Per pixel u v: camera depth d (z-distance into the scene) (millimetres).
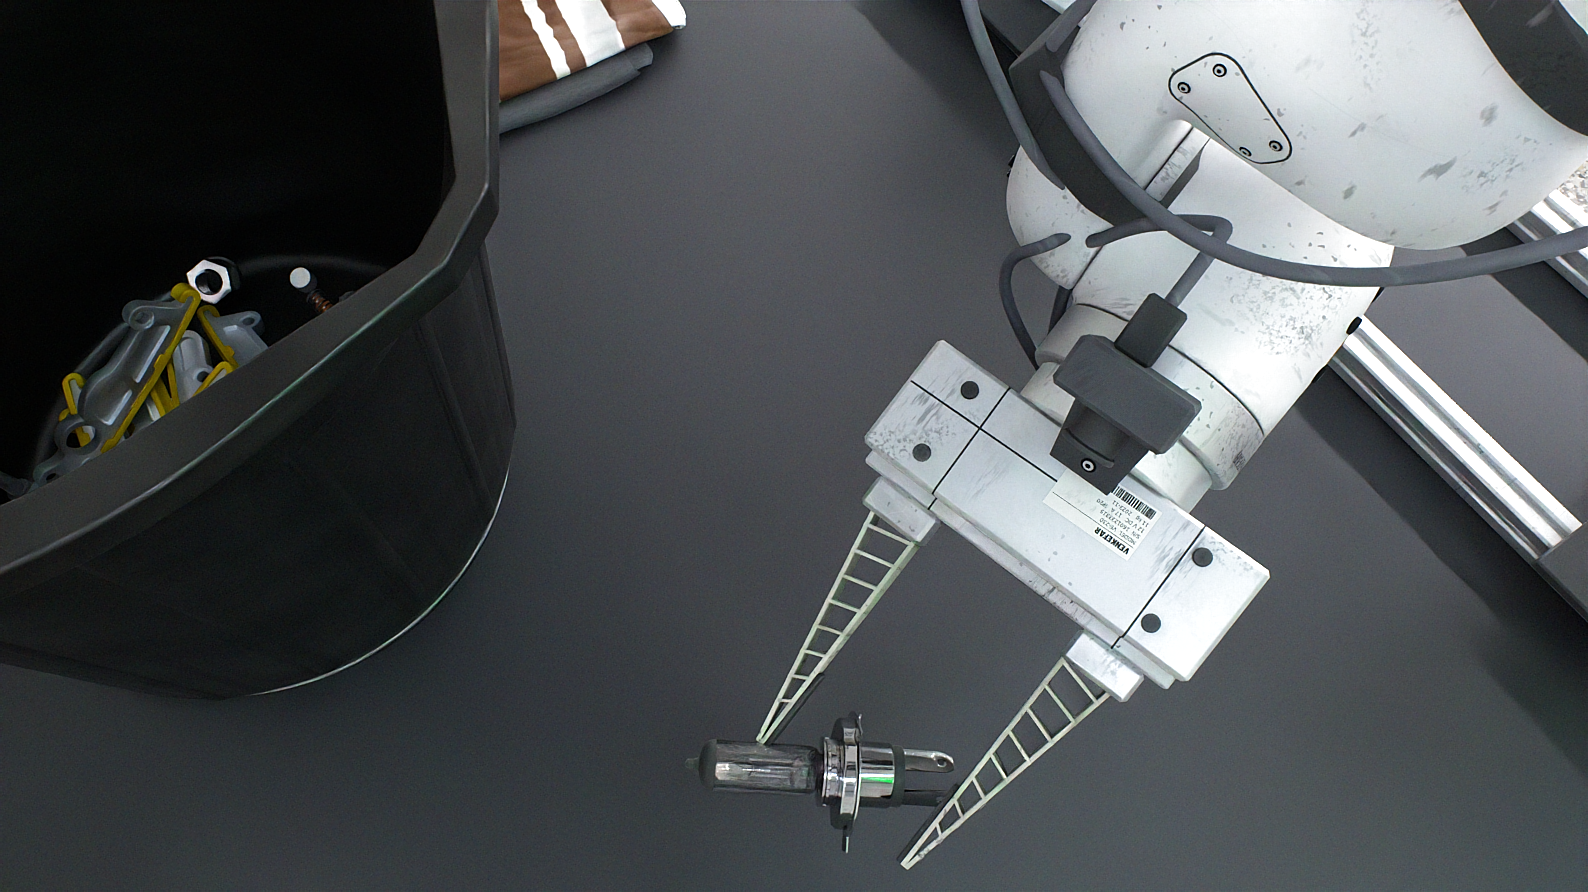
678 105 659
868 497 410
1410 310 588
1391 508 545
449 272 300
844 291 604
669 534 552
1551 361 574
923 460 393
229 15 487
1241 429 372
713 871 489
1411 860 481
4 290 536
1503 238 604
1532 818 486
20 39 481
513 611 539
